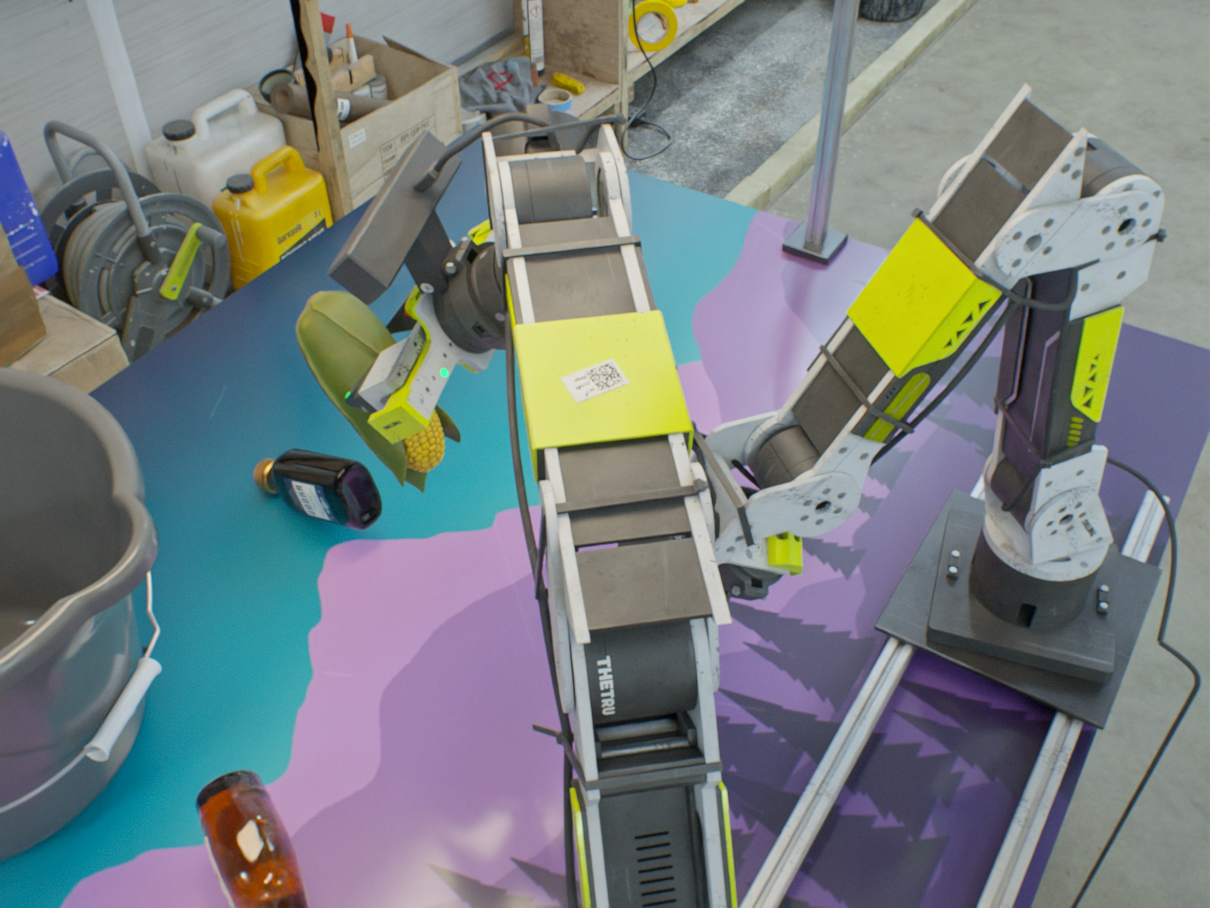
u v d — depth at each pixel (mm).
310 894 837
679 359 1274
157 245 1981
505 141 699
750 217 1479
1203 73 3518
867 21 3746
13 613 1003
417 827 874
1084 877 1685
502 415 1209
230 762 915
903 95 3431
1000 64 3572
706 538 480
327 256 1423
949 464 1152
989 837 865
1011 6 3882
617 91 2982
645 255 1419
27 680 731
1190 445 1169
